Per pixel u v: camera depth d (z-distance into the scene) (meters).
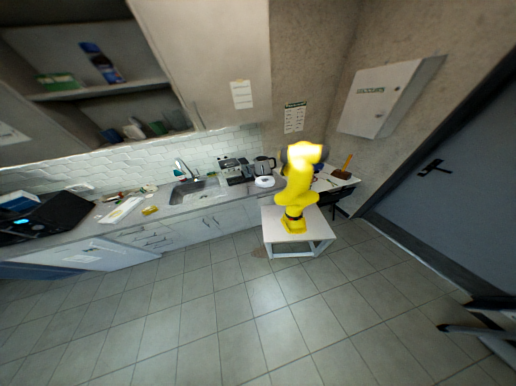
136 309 1.193
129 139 0.896
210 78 0.675
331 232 0.888
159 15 0.503
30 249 0.888
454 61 0.612
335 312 1.022
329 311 1.030
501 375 0.740
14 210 0.839
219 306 1.138
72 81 0.611
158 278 1.386
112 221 0.975
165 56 0.581
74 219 1.018
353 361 0.836
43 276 1.346
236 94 0.755
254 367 0.864
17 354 1.052
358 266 1.250
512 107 0.608
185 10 0.510
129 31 0.648
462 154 0.786
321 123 1.365
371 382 0.771
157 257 1.515
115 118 0.877
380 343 0.878
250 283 1.247
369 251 1.344
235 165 1.045
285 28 0.799
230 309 1.113
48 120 0.631
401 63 0.664
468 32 0.557
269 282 1.234
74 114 0.755
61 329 1.145
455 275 1.050
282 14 0.755
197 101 0.731
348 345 0.888
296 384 0.796
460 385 0.732
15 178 0.998
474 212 0.834
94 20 0.603
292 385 0.795
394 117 0.820
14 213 0.835
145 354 0.968
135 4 0.473
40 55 0.632
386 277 1.157
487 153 0.711
